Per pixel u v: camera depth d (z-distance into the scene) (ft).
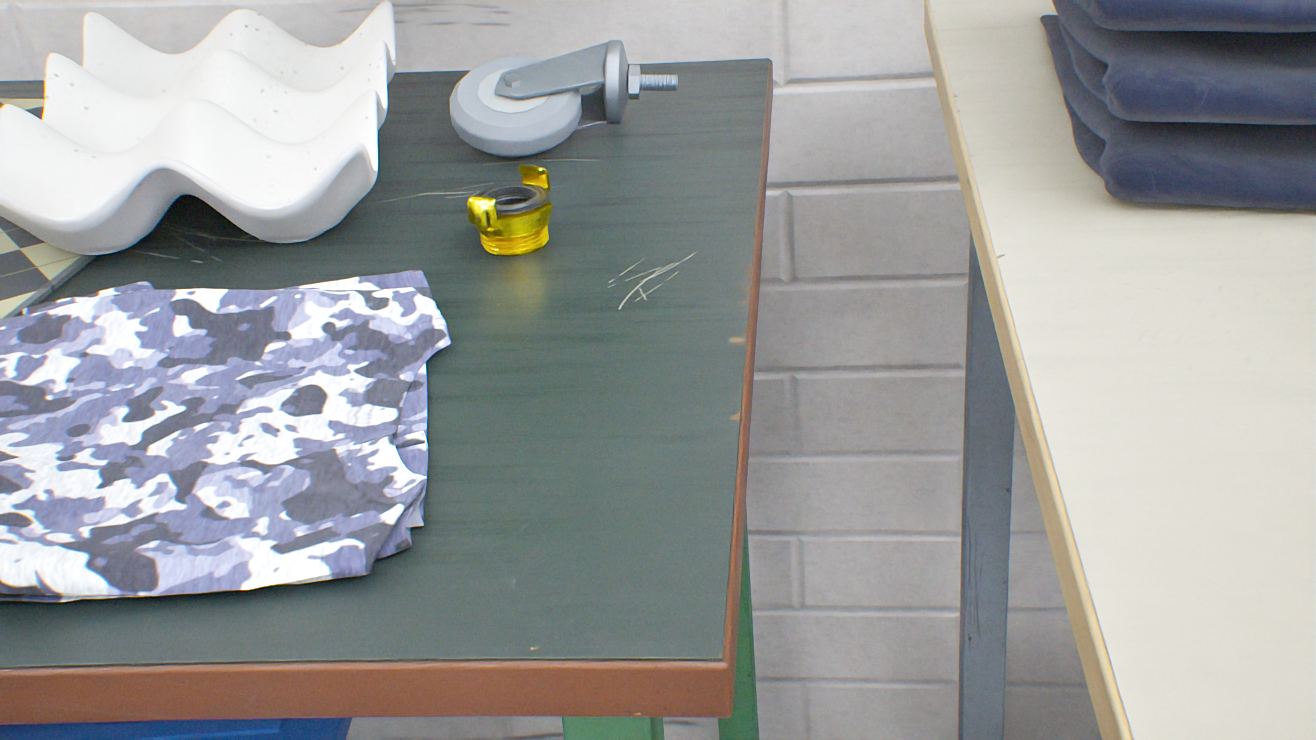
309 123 2.768
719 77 3.049
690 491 1.681
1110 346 1.650
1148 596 1.261
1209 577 1.280
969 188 2.130
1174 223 1.928
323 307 2.077
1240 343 1.636
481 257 2.314
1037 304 1.752
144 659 1.489
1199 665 1.184
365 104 2.488
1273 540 1.321
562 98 2.691
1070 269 1.830
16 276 2.333
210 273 2.326
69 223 2.258
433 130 2.873
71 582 1.548
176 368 1.975
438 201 2.538
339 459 1.739
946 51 2.655
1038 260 1.859
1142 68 1.890
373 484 1.692
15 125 2.443
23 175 2.421
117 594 1.552
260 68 2.771
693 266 2.229
